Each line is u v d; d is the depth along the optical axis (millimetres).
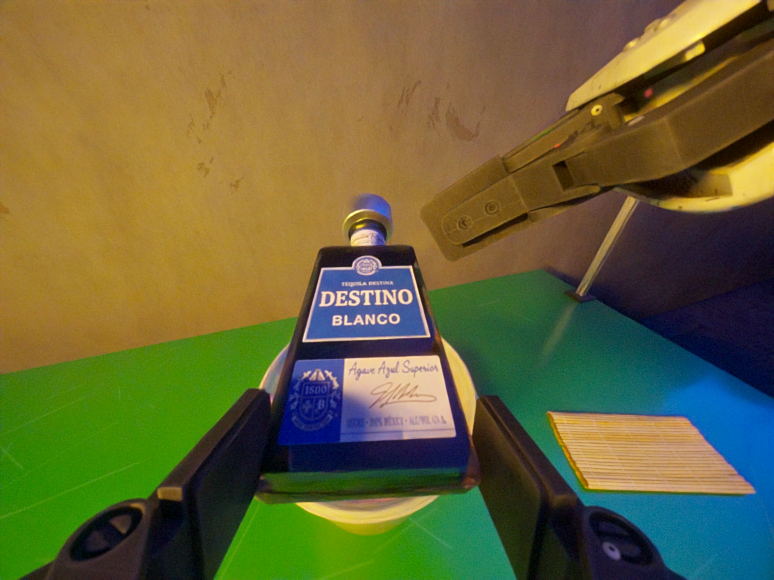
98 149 473
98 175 492
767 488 373
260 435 84
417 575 295
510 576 296
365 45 523
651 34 66
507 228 110
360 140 613
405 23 526
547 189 86
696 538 326
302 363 106
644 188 99
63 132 447
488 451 82
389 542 318
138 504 51
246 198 597
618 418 449
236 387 498
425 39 551
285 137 560
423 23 536
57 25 388
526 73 661
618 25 676
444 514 342
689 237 1452
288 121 547
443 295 778
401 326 118
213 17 436
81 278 571
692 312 1969
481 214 105
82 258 553
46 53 398
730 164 68
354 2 484
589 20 644
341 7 482
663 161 53
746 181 57
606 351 596
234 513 70
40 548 308
